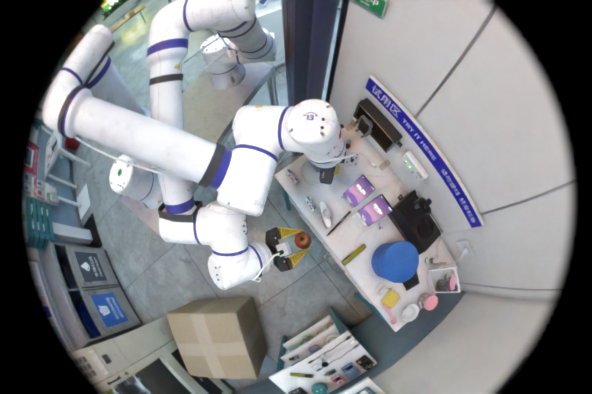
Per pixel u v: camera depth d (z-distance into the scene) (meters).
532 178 0.330
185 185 0.536
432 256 0.952
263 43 0.744
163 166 0.390
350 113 1.048
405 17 0.400
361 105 0.809
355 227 0.978
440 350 0.715
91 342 0.793
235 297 1.716
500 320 0.526
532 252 0.397
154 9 2.636
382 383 0.779
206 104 1.074
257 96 2.043
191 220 0.552
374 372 0.916
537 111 0.219
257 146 0.468
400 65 0.572
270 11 1.324
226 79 1.030
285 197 1.370
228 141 1.955
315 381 0.949
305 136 0.432
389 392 0.676
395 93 0.691
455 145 0.589
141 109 0.643
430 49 0.425
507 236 0.520
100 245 1.739
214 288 1.725
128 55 2.299
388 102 0.730
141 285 1.701
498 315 0.564
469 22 0.243
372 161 1.033
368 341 1.297
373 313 1.667
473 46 0.292
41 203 0.888
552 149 0.215
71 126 0.243
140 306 1.658
